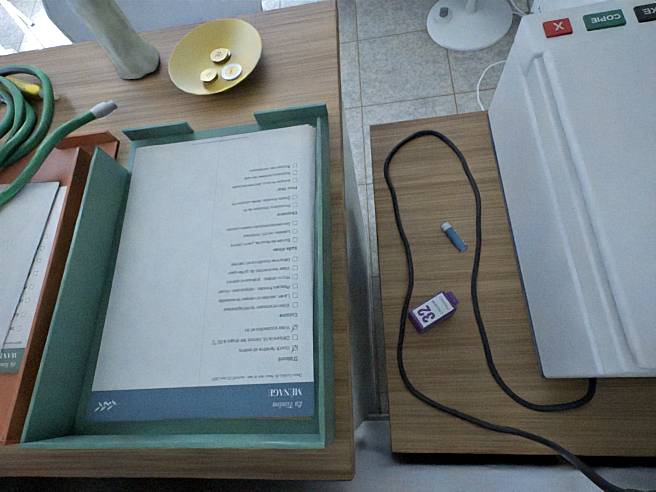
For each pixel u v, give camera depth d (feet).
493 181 1.597
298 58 1.457
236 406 1.008
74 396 1.082
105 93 1.570
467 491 0.989
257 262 1.151
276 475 0.955
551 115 1.097
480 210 1.541
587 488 1.009
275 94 1.412
